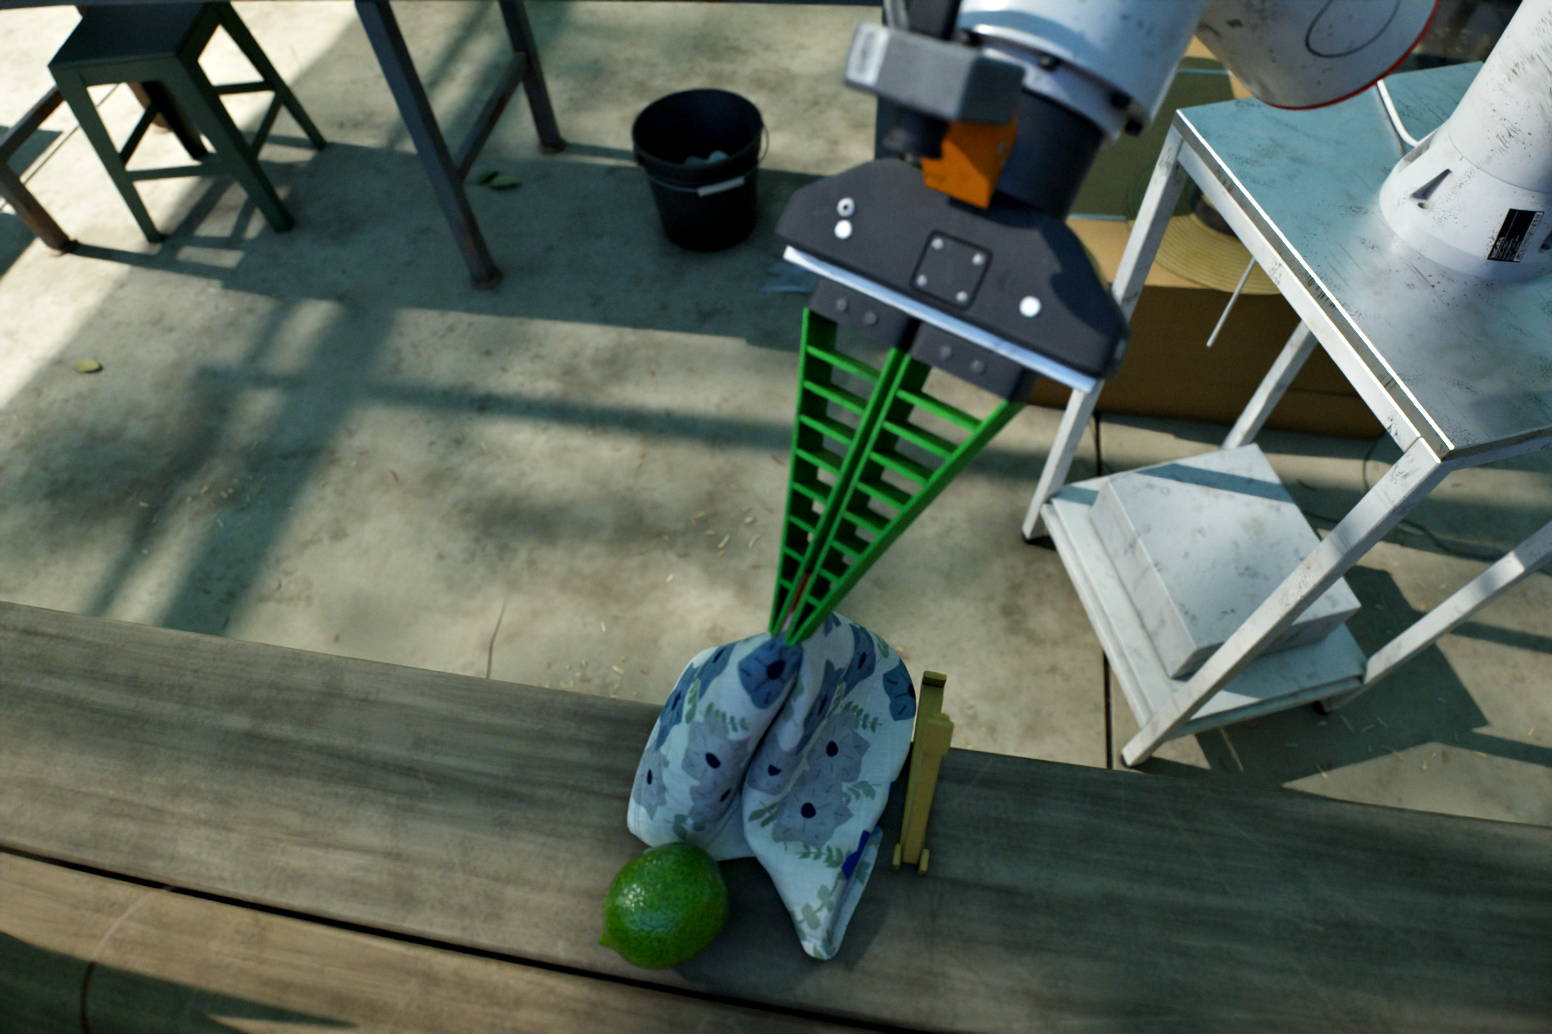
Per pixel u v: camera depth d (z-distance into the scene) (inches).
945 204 11.19
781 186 78.11
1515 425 23.67
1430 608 53.95
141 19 67.42
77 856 16.81
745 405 64.64
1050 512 52.75
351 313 71.49
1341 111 31.55
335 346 69.53
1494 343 25.29
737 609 55.71
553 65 90.29
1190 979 15.07
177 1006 15.35
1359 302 26.34
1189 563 45.31
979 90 8.36
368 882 16.42
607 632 55.16
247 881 16.49
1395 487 25.61
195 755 17.87
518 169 80.95
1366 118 31.28
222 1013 15.27
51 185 83.12
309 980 15.54
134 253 76.89
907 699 17.99
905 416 12.70
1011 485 60.03
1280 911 15.59
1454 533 56.76
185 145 82.76
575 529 59.37
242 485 62.40
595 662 54.09
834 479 60.82
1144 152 59.20
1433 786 48.13
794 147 81.13
